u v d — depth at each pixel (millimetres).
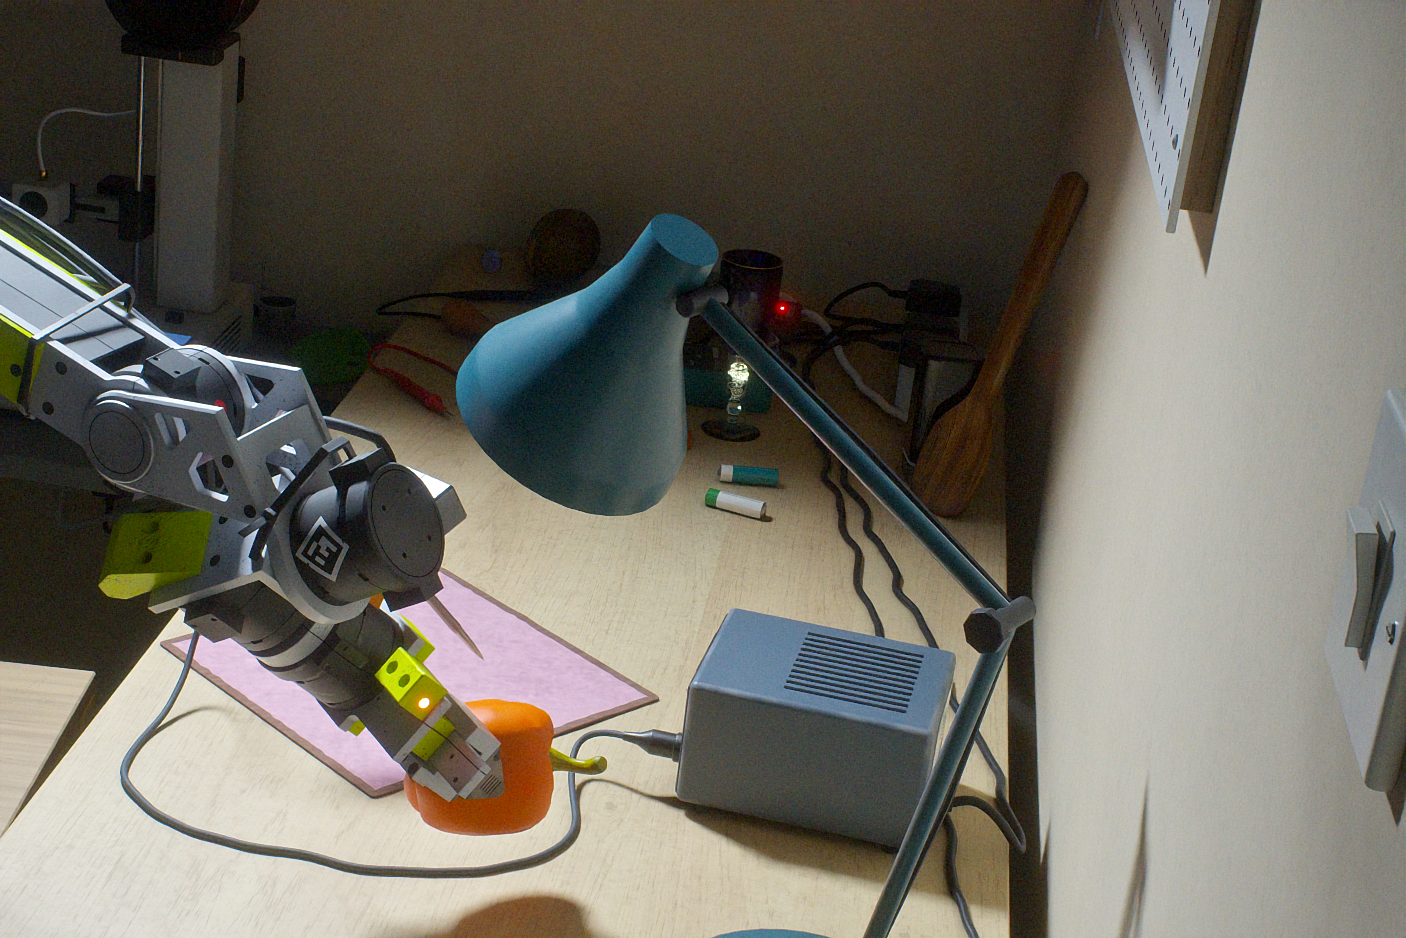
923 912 1375
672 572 1778
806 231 2487
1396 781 618
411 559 1124
